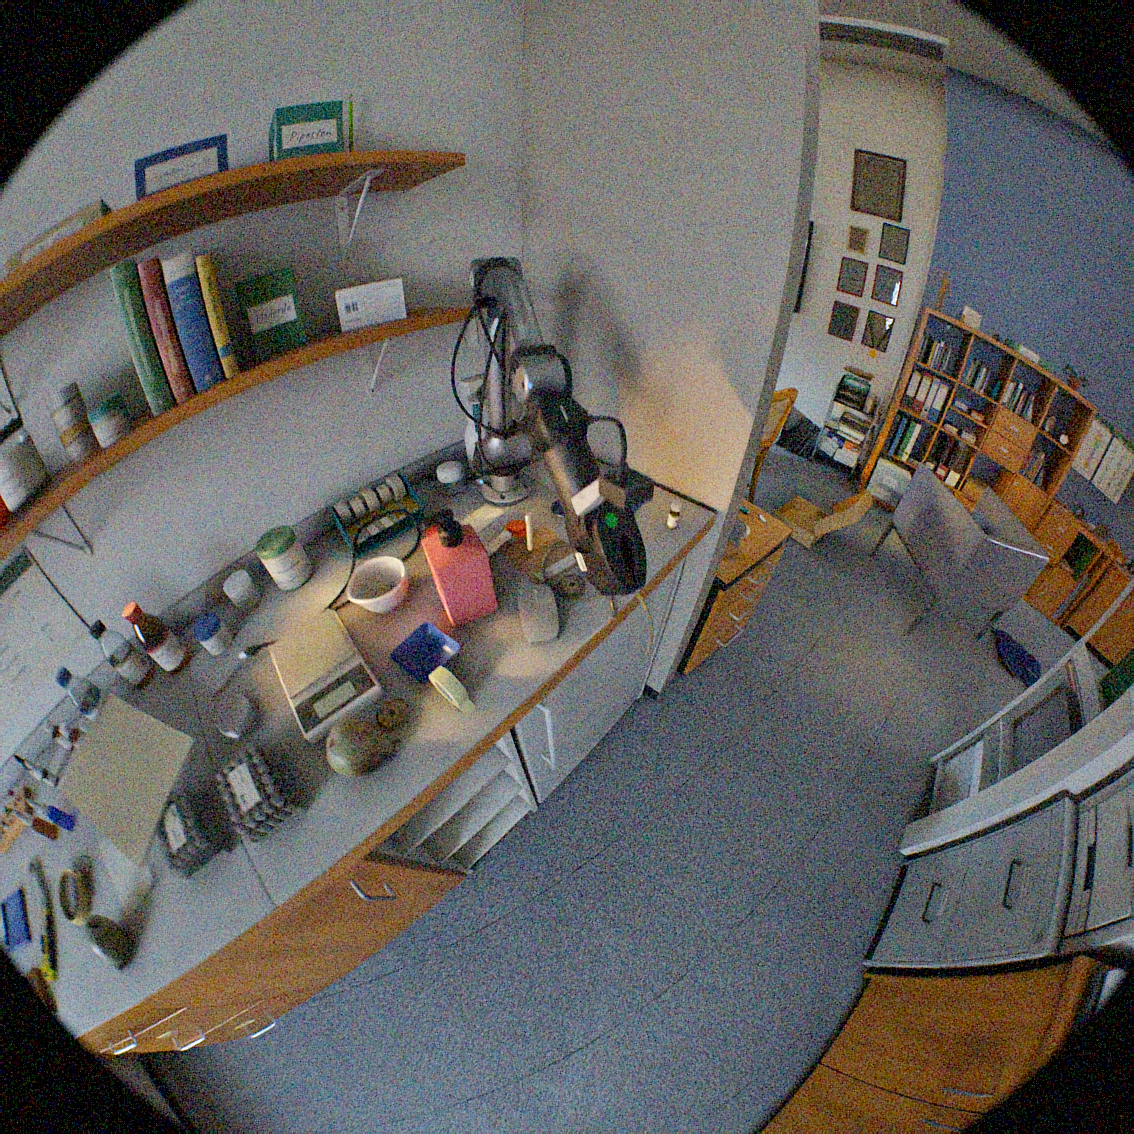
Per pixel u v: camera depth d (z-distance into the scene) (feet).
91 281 0.519
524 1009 2.089
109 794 0.735
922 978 1.184
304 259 1.418
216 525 1.773
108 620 1.272
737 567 3.652
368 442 2.421
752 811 3.589
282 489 2.063
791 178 1.131
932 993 0.945
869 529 7.536
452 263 2.123
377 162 0.980
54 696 0.917
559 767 3.340
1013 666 4.374
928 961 1.284
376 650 1.751
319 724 1.350
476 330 2.482
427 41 0.783
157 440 1.263
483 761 2.233
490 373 2.034
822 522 6.462
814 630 5.469
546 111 1.505
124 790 0.791
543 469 3.002
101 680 1.236
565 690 2.342
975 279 4.157
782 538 4.016
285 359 1.263
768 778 3.861
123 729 1.004
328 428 2.133
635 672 3.691
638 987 2.271
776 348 1.895
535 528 2.457
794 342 9.194
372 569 1.964
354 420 2.254
